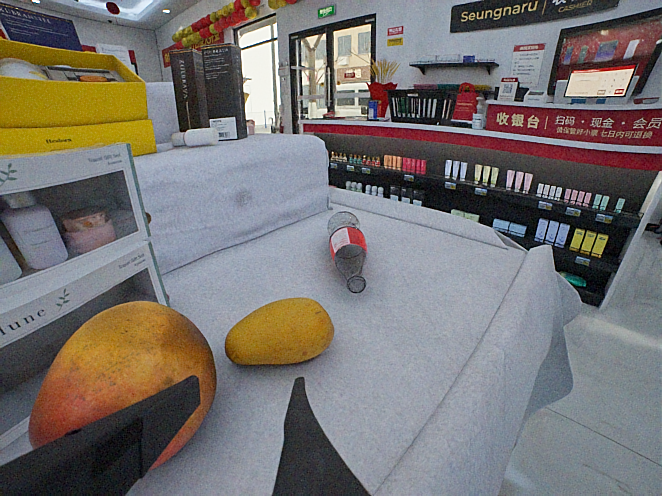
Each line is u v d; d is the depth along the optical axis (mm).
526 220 1748
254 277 470
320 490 53
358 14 3783
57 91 381
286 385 284
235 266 502
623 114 1178
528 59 2764
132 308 204
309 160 661
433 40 3312
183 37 6489
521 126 1471
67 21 629
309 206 705
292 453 68
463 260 510
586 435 906
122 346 172
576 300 561
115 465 75
